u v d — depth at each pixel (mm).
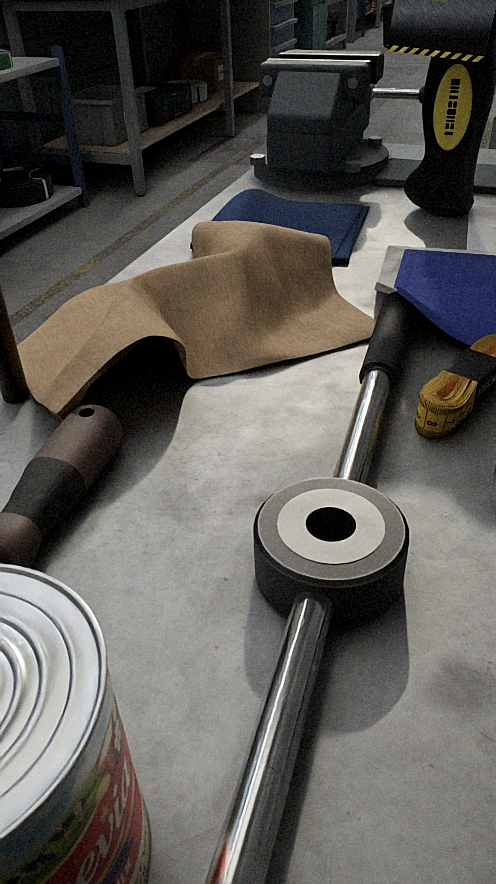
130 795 183
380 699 248
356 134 760
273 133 688
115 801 169
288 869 205
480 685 252
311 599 258
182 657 266
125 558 308
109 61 4158
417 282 524
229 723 243
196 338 446
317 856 208
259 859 189
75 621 172
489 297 498
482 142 4163
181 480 350
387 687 252
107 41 4103
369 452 334
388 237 607
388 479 346
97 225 3225
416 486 341
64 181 3811
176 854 209
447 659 261
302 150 687
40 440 382
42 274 2786
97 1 3059
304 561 266
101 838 164
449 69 570
